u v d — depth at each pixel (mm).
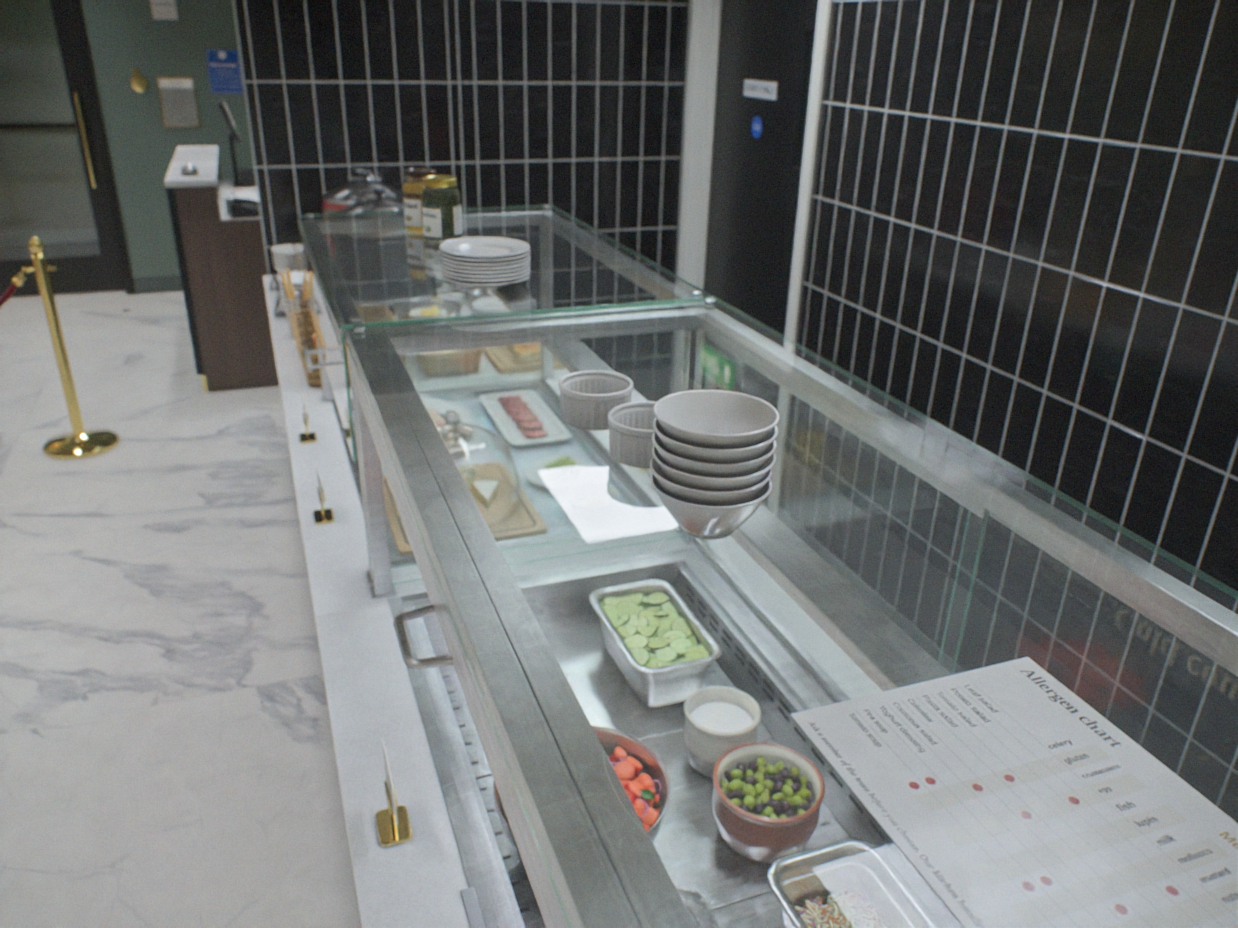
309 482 2091
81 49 6185
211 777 2512
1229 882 544
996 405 2571
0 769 2522
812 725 660
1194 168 1950
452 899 1102
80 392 5063
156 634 3090
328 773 2535
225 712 2749
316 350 2064
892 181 2866
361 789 1257
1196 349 1997
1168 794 607
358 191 3496
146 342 5868
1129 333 2147
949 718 670
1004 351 2518
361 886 1115
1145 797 604
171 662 2957
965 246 2606
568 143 3989
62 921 2103
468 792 1253
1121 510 2228
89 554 3540
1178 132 1973
